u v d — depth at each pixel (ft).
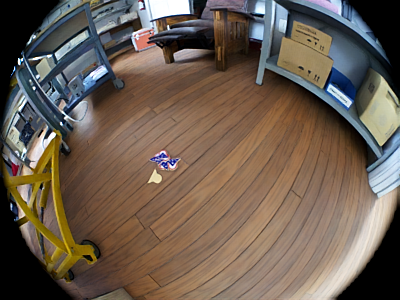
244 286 0.586
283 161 1.263
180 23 2.052
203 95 1.990
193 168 1.319
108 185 1.244
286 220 0.914
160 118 1.774
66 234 0.479
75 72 4.720
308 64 1.209
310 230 0.781
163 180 1.265
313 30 0.769
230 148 1.415
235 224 0.976
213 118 1.684
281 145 1.378
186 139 1.529
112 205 1.106
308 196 0.994
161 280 0.660
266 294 0.465
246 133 1.512
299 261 0.613
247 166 1.281
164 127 1.668
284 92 1.980
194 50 3.640
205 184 1.216
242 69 2.513
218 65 2.385
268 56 2.647
